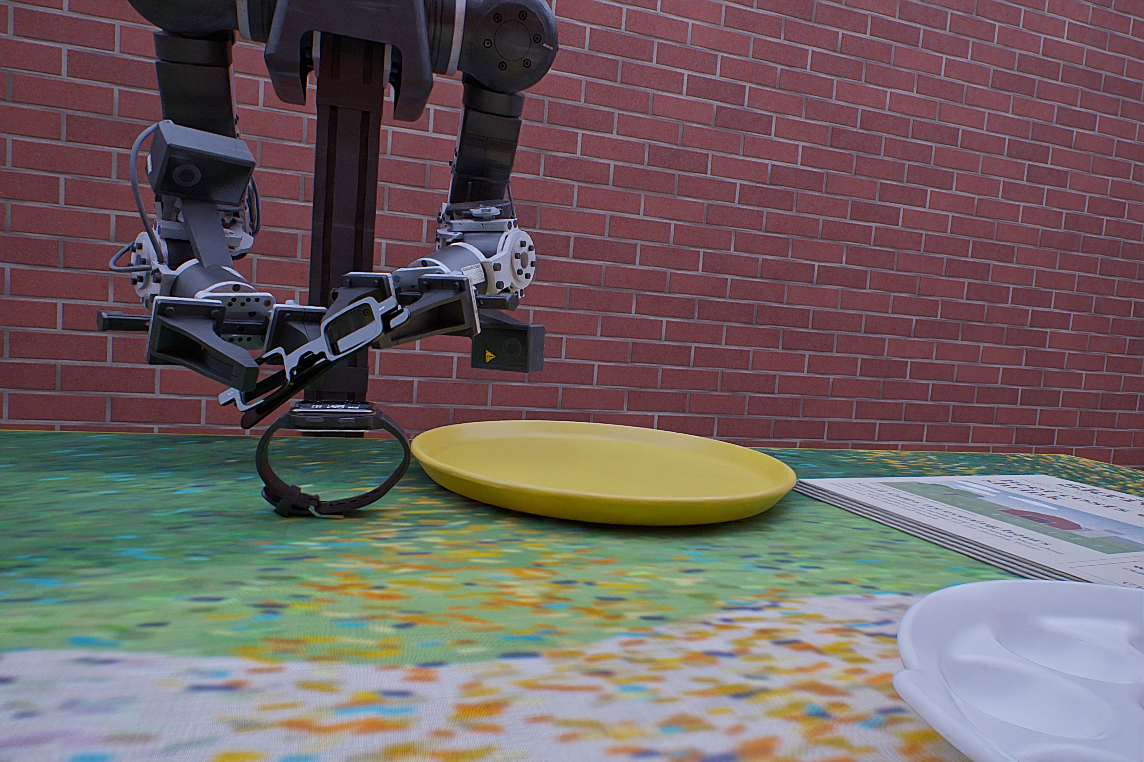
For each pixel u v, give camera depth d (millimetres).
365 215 712
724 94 2207
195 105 699
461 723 200
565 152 2072
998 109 2537
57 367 1739
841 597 322
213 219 571
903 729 215
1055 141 2633
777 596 317
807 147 2316
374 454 552
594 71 2074
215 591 276
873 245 2432
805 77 2288
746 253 2286
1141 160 2775
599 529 398
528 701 215
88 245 1733
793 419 2403
